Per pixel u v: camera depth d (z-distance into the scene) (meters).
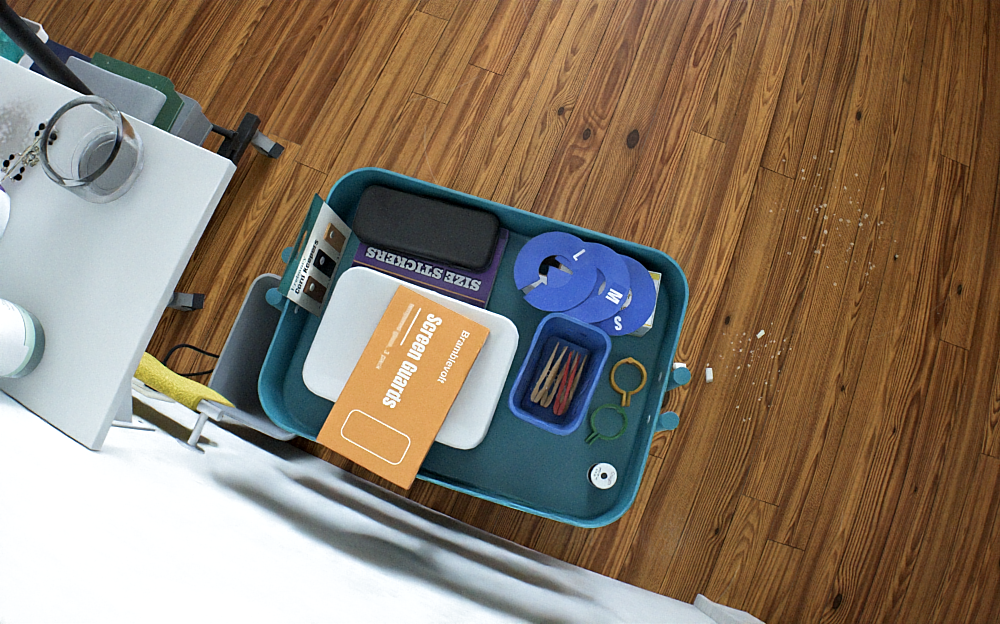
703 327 1.548
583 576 1.245
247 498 0.735
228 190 1.643
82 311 0.626
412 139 1.693
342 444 0.711
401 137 1.695
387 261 0.858
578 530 1.397
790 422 1.475
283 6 1.820
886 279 1.587
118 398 0.608
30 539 0.327
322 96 1.730
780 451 1.453
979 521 1.383
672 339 0.797
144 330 0.623
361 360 0.744
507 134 1.701
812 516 1.402
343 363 0.760
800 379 1.508
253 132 1.581
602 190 1.656
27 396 0.595
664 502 1.418
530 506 0.760
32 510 0.369
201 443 0.934
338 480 1.236
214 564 0.460
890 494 1.413
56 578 0.301
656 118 1.720
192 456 0.812
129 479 0.563
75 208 0.662
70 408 0.593
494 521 1.402
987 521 1.382
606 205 1.643
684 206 1.645
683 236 1.620
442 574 0.789
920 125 1.728
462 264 0.823
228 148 1.508
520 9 1.820
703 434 1.468
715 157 1.688
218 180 0.675
